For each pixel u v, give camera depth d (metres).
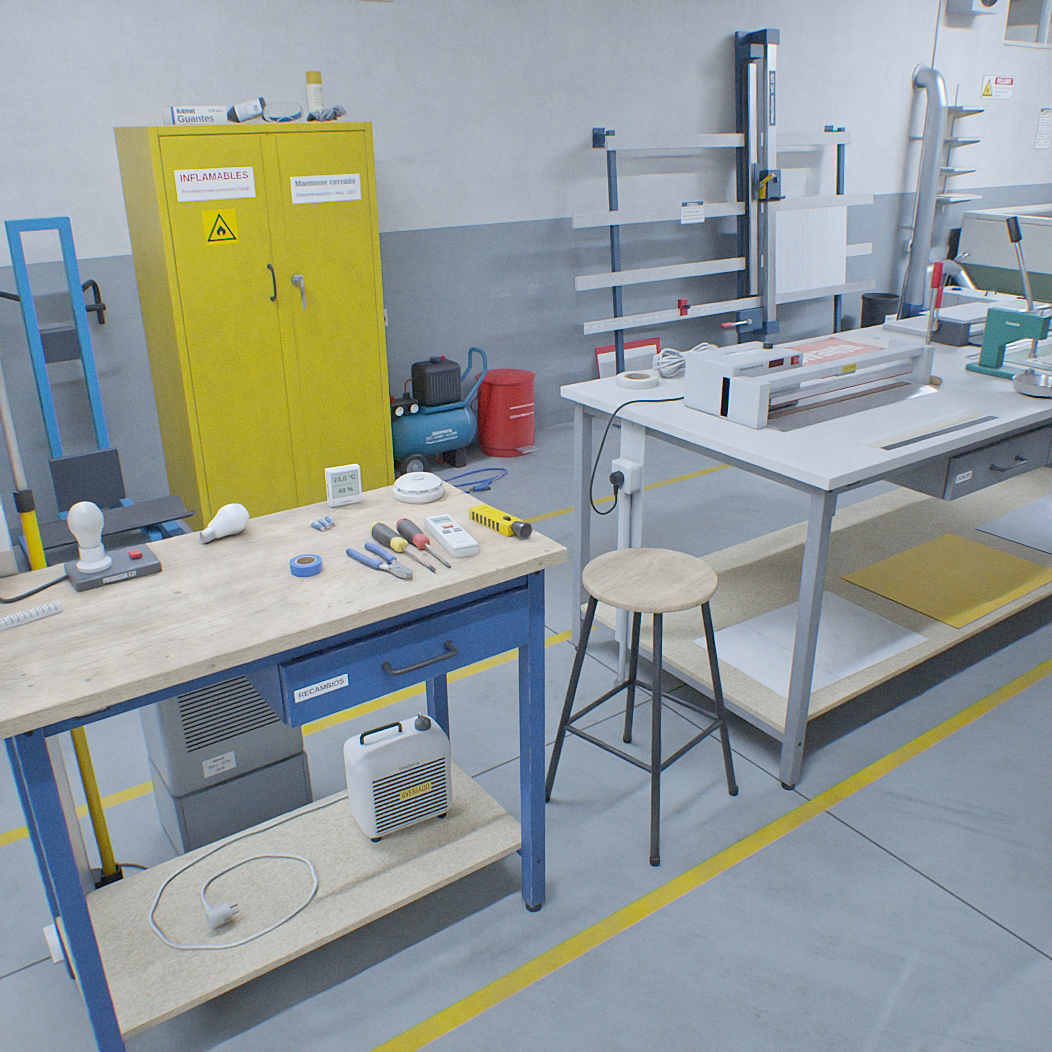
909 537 3.642
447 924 2.149
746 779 2.610
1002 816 2.453
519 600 1.837
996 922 2.127
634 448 2.750
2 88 3.558
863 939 2.092
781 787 2.577
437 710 2.350
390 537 1.827
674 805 2.515
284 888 2.008
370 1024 1.907
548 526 4.234
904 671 3.105
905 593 3.209
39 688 1.394
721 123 5.632
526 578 1.848
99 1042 1.609
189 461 3.998
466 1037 1.879
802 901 2.198
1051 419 2.772
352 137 3.885
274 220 3.806
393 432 4.654
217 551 1.834
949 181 7.067
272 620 1.580
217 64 3.967
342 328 4.123
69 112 3.712
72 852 1.474
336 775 2.644
